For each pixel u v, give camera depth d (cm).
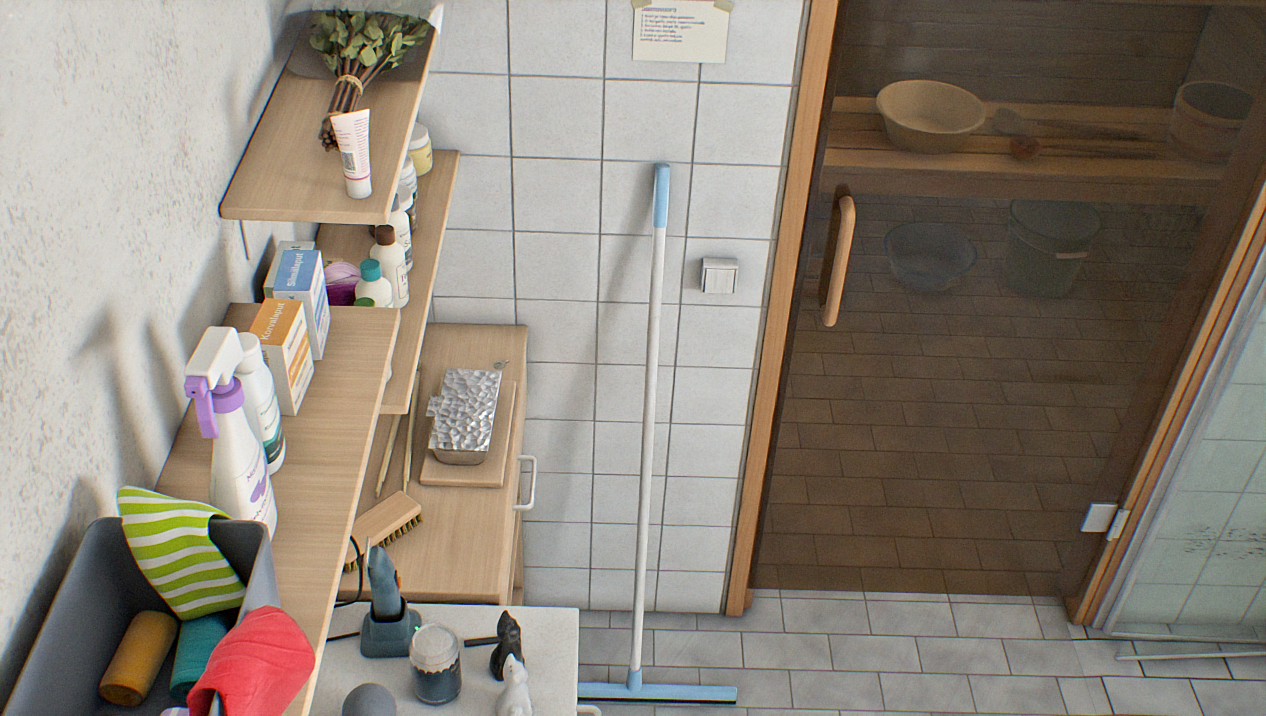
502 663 170.6
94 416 107.9
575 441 253.5
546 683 172.8
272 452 123.3
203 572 103.7
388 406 160.0
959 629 289.1
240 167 146.8
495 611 181.9
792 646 283.4
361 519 189.3
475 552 190.4
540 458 256.7
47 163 97.3
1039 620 292.2
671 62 198.6
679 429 251.3
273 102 158.9
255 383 118.1
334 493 123.5
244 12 148.2
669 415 248.8
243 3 147.7
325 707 168.4
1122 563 275.1
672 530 271.1
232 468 109.9
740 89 201.7
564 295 229.1
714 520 269.0
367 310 146.0
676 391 244.6
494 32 195.2
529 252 222.8
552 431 251.7
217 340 105.2
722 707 270.5
